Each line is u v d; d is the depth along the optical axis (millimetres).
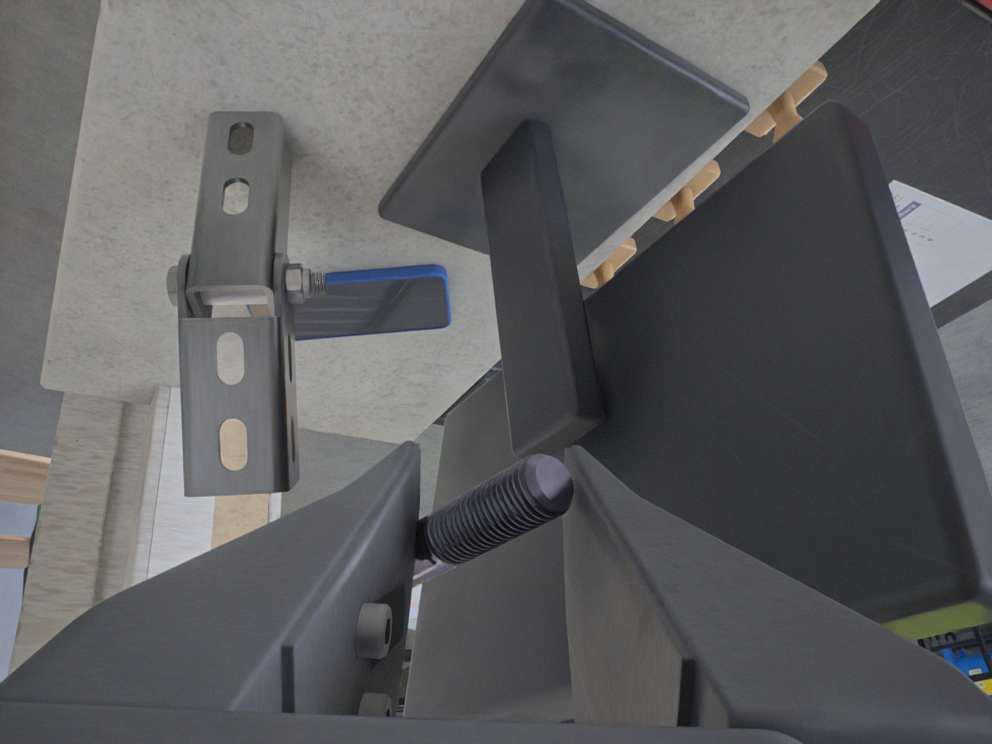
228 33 379
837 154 291
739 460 273
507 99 412
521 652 341
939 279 765
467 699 363
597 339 390
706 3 387
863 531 220
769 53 417
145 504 611
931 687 57
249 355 365
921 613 202
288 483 372
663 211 618
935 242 711
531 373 365
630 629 78
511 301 394
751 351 289
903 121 577
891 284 249
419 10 378
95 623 63
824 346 259
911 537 207
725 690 56
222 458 661
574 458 121
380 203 484
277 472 367
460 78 415
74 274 528
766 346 283
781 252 296
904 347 234
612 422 350
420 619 437
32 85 1536
